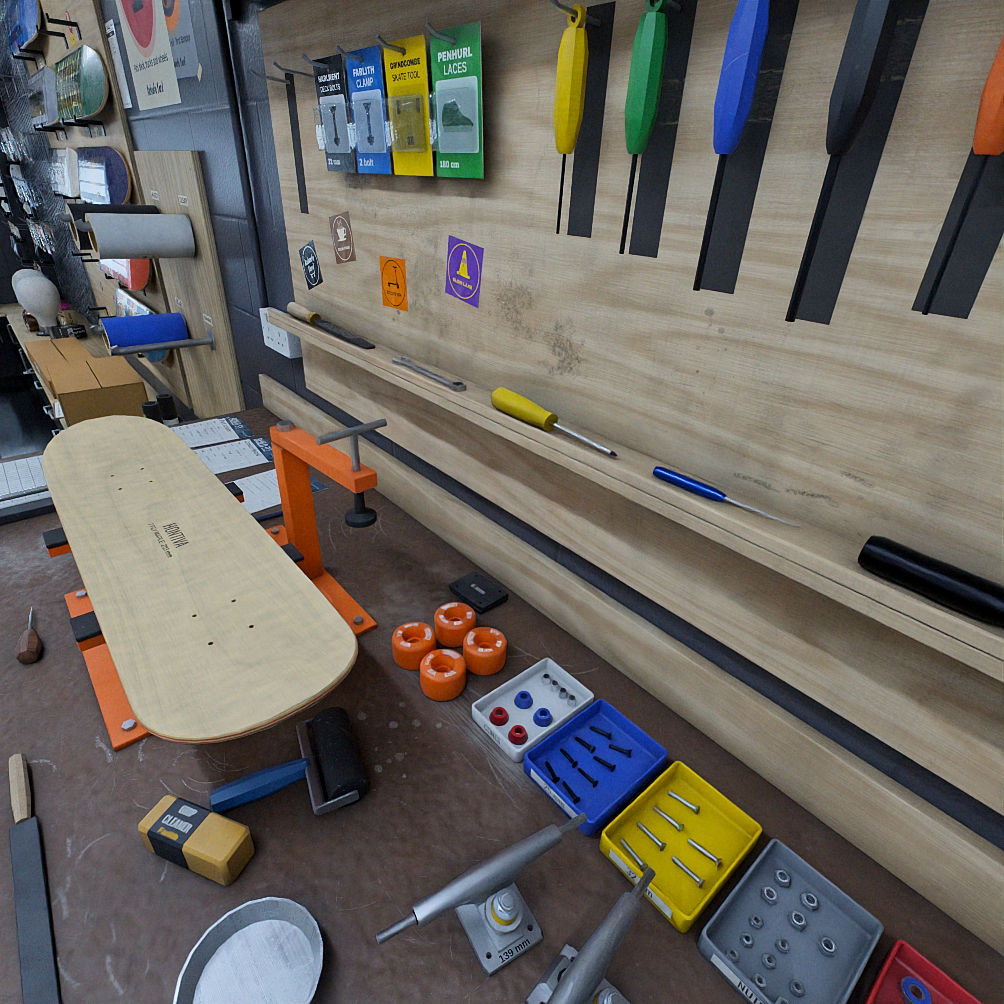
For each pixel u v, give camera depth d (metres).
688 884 0.538
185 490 0.861
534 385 0.731
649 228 0.546
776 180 0.452
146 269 2.063
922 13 0.362
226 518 0.792
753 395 0.517
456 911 0.511
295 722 0.683
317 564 0.904
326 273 1.067
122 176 1.934
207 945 0.469
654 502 0.543
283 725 0.679
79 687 0.716
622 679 0.763
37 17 2.207
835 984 0.475
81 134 2.328
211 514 0.803
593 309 0.625
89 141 2.256
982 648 0.373
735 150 0.468
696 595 0.633
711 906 0.526
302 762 0.606
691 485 0.549
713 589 0.613
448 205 0.754
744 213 0.477
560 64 0.519
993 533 0.413
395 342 0.954
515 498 0.830
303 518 0.855
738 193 0.476
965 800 0.506
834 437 0.476
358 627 0.818
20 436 3.484
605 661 0.790
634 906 0.468
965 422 0.406
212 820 0.539
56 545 0.752
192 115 1.410
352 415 1.161
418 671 0.761
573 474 0.724
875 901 0.535
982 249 0.373
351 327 1.055
